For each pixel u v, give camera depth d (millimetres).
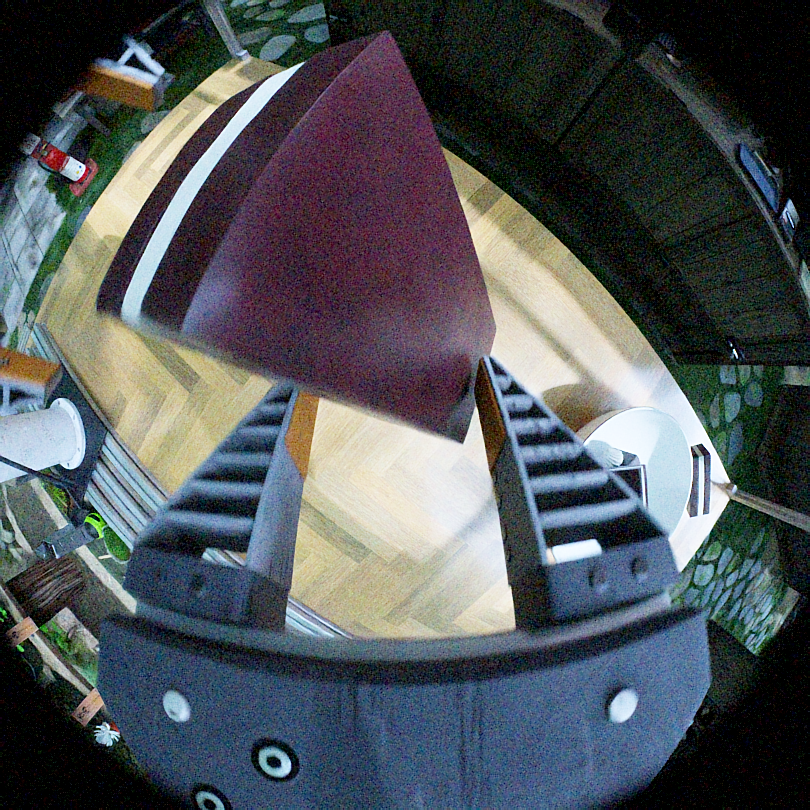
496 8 425
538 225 397
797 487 997
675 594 1413
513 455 76
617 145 637
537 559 58
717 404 1294
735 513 1373
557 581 53
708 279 742
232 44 304
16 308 1152
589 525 68
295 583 440
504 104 775
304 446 96
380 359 52
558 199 1080
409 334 59
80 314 391
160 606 55
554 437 85
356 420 418
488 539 438
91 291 388
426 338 67
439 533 435
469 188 390
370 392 52
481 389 104
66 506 672
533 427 83
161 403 411
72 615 1241
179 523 67
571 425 424
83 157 1045
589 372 418
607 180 786
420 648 52
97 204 371
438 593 445
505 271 403
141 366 404
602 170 766
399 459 424
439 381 81
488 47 583
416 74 881
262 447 89
